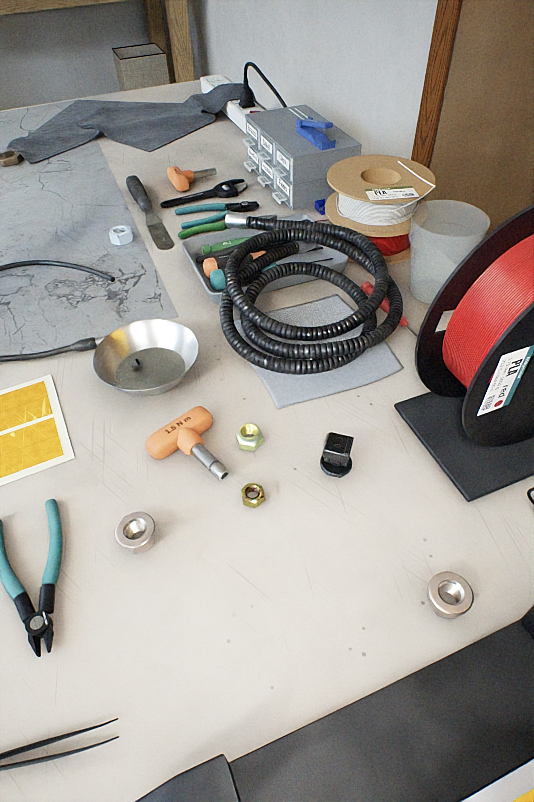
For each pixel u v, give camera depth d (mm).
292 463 468
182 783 270
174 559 407
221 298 593
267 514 433
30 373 557
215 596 386
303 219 744
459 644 359
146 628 371
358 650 358
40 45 2319
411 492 444
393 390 528
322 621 372
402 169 679
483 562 399
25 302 645
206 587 391
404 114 1086
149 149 966
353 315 565
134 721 331
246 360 563
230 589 390
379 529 421
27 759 317
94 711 335
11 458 477
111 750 320
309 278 652
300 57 1428
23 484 459
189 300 641
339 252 676
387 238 673
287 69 1523
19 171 919
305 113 855
